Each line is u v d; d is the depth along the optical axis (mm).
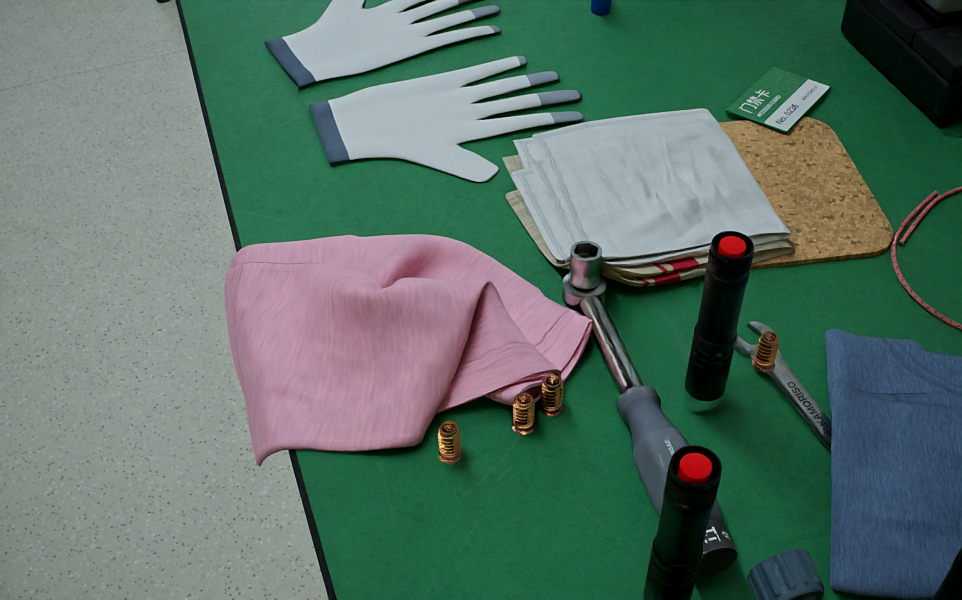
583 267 676
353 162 816
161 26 2381
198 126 2111
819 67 901
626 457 623
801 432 633
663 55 914
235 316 716
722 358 605
